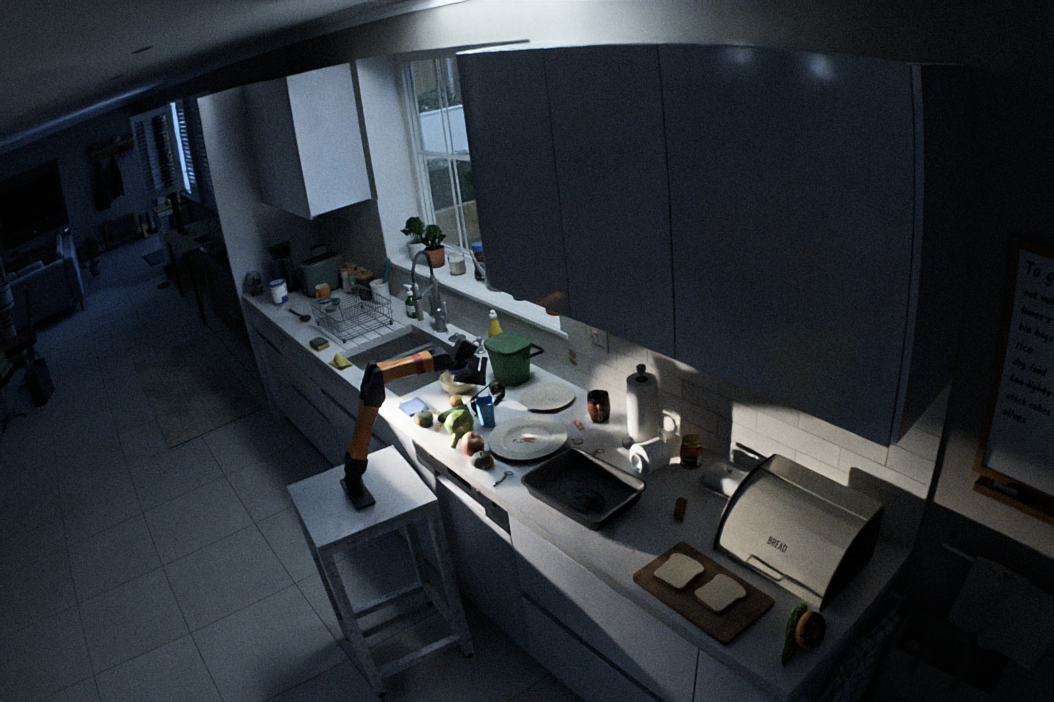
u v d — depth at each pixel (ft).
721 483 6.657
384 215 11.960
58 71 5.222
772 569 5.517
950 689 4.606
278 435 14.609
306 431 13.440
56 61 4.452
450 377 9.329
